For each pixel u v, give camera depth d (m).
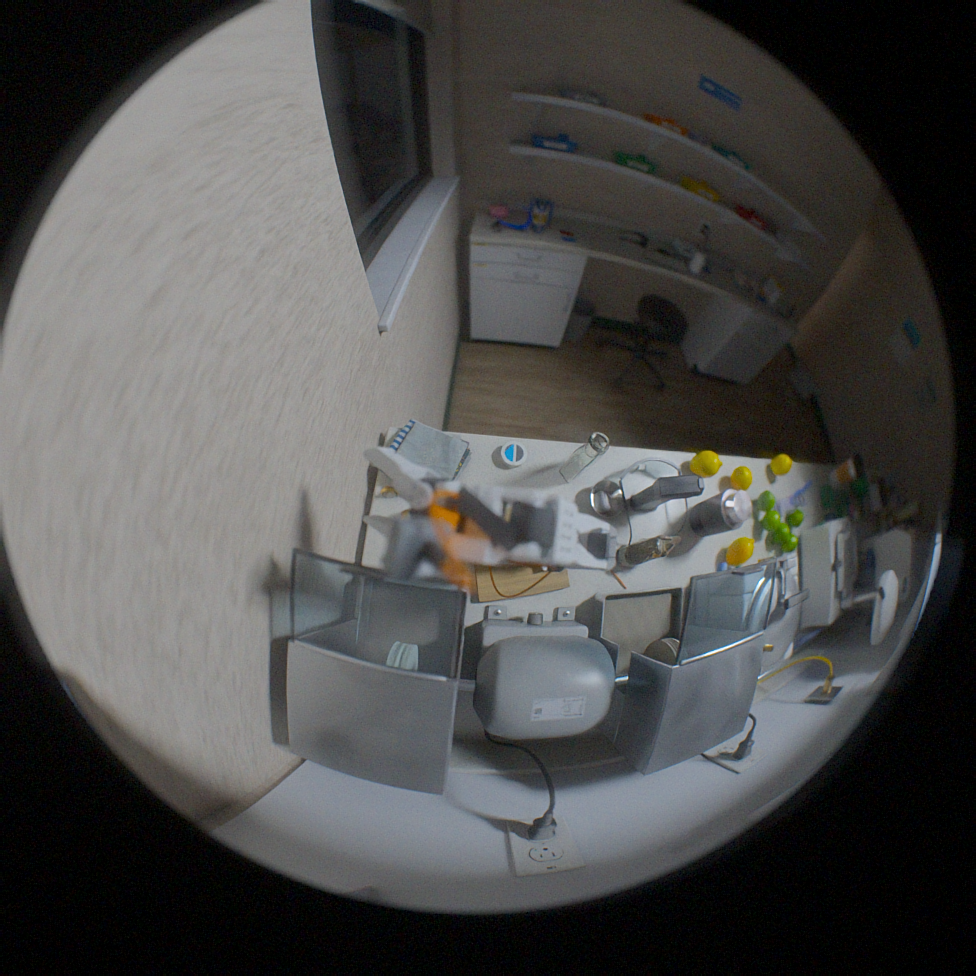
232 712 0.127
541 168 1.022
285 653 0.250
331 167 0.242
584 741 0.299
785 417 1.661
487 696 0.240
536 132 0.845
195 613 0.136
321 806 0.096
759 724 0.141
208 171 0.092
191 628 0.126
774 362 1.953
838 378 1.303
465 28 0.330
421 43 0.336
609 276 1.556
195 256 0.123
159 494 0.123
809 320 1.618
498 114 0.778
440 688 0.199
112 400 0.081
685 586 0.440
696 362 1.721
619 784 0.160
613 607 0.416
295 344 0.286
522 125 0.820
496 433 1.585
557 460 0.562
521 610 0.442
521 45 0.409
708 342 1.563
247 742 0.120
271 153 0.144
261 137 0.119
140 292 0.085
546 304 1.449
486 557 0.200
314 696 0.184
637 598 0.419
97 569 0.054
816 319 1.502
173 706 0.065
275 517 0.272
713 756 0.132
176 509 0.139
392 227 0.691
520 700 0.222
